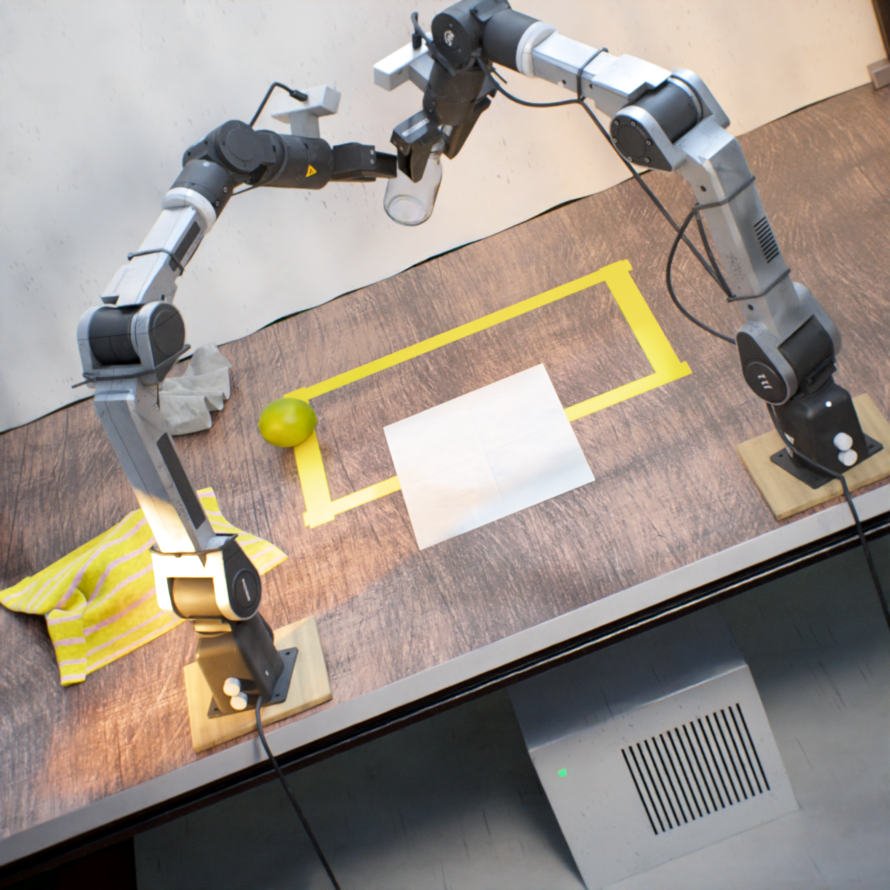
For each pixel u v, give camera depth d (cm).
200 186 239.3
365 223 315.2
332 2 301.0
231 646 239.1
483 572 251.0
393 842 314.2
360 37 303.7
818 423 237.6
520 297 300.8
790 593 328.9
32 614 277.4
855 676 309.0
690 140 228.7
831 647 315.8
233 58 302.2
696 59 312.3
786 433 242.4
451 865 306.0
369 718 242.8
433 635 244.5
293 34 301.6
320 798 327.8
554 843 302.5
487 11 241.2
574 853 289.0
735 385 264.5
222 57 301.6
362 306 314.8
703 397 264.8
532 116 313.1
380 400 291.1
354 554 263.2
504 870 301.6
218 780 243.4
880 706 302.3
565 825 286.7
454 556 255.6
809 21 312.2
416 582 254.0
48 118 302.1
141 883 326.1
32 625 275.3
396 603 251.9
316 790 329.7
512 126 313.1
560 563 247.2
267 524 275.5
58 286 312.6
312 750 244.4
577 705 284.8
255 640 242.4
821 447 238.8
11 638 274.5
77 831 242.4
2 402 319.6
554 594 242.9
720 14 309.3
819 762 297.5
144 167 306.6
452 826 312.6
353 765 331.5
